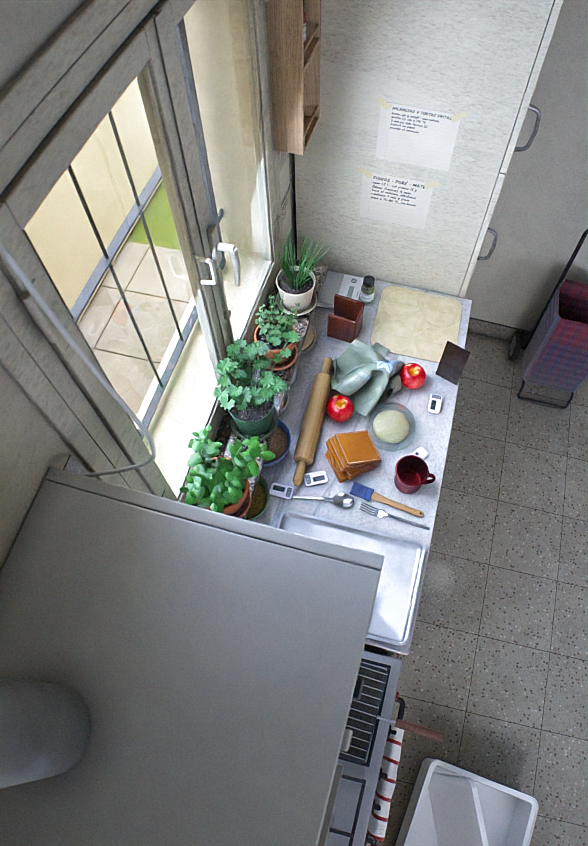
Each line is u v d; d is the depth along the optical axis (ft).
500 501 8.245
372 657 4.648
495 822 6.375
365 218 5.604
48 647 2.124
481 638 7.377
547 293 8.398
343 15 3.912
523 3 3.530
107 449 2.933
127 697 2.047
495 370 9.264
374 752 4.317
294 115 4.173
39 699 1.679
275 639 2.149
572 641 7.341
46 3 1.720
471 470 8.467
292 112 4.154
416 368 5.520
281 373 5.180
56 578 2.246
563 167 6.525
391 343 5.897
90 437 2.724
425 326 5.998
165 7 2.307
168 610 2.195
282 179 5.069
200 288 3.679
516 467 8.487
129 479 3.301
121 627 2.163
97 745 1.970
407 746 6.791
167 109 2.582
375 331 5.964
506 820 6.382
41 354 2.169
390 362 5.397
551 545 7.942
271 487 5.147
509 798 6.490
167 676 2.084
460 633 7.410
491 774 6.632
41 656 2.108
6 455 2.155
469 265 5.788
